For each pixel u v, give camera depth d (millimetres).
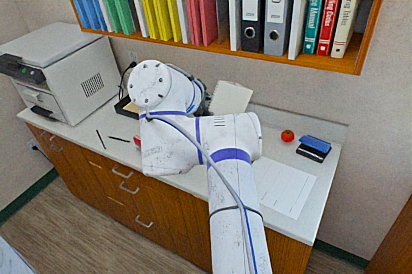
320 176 1077
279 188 1053
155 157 544
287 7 755
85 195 1983
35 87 1422
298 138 1245
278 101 1241
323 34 782
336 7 728
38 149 2180
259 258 392
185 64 1392
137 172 1296
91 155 1462
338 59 794
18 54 1319
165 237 1646
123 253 1865
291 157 1165
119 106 1546
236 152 511
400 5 817
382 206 1297
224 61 1259
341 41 769
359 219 1423
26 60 1287
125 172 1368
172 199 1278
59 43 1372
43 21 1800
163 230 1591
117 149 1314
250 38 857
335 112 1131
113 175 1474
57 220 2117
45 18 1768
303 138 1146
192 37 957
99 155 1407
